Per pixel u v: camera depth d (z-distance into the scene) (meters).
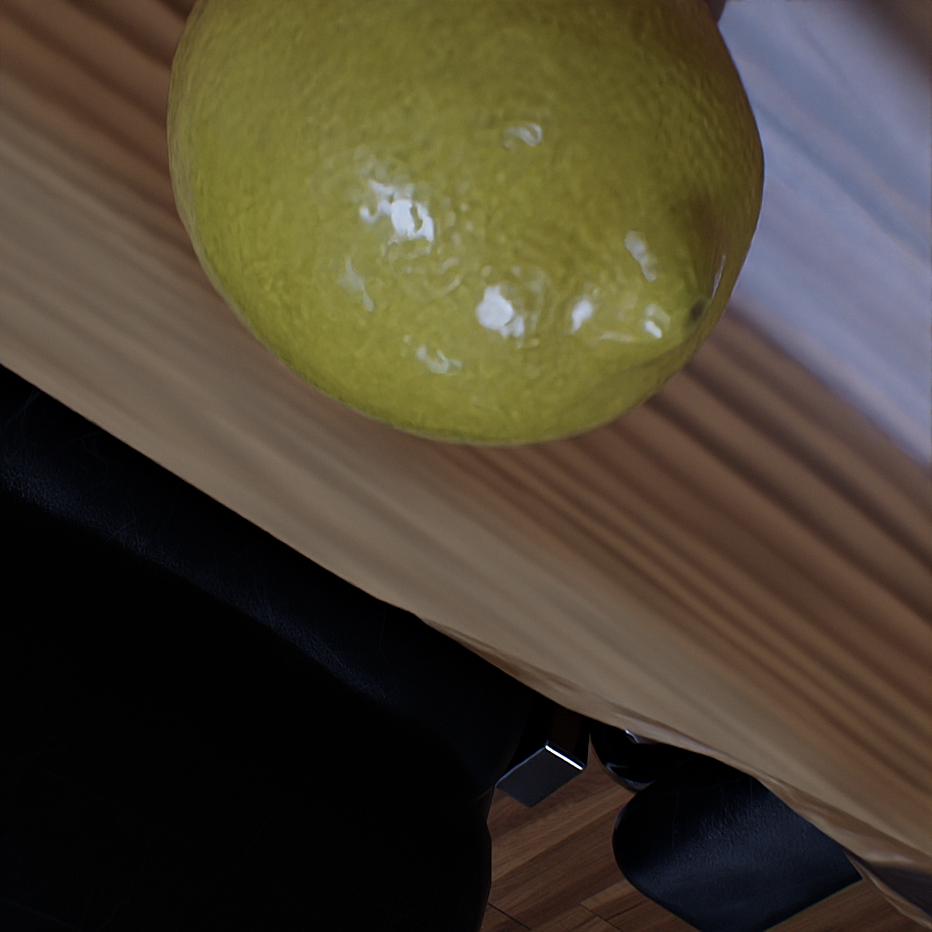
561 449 0.215
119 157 0.193
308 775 0.368
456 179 0.116
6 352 0.218
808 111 0.175
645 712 0.252
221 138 0.130
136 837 0.329
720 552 0.224
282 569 0.387
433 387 0.128
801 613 0.231
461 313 0.121
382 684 0.398
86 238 0.202
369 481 0.225
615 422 0.210
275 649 0.390
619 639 0.240
